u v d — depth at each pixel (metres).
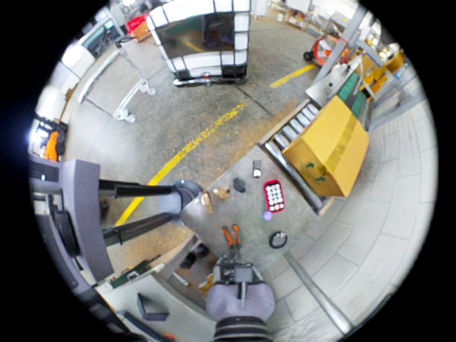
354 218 0.462
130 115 1.223
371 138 0.720
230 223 0.478
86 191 0.141
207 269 0.708
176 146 1.202
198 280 0.684
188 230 1.048
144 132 1.256
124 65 1.789
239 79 1.216
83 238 0.091
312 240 0.654
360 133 0.338
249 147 1.177
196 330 0.131
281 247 0.441
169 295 0.175
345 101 0.597
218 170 1.145
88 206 0.139
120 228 0.396
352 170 0.312
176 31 0.520
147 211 1.085
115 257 0.934
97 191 0.179
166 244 1.017
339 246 0.415
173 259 0.337
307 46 1.625
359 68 0.596
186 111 1.277
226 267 0.166
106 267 0.119
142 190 0.603
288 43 1.606
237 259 0.446
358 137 0.335
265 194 0.479
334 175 0.313
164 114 1.287
